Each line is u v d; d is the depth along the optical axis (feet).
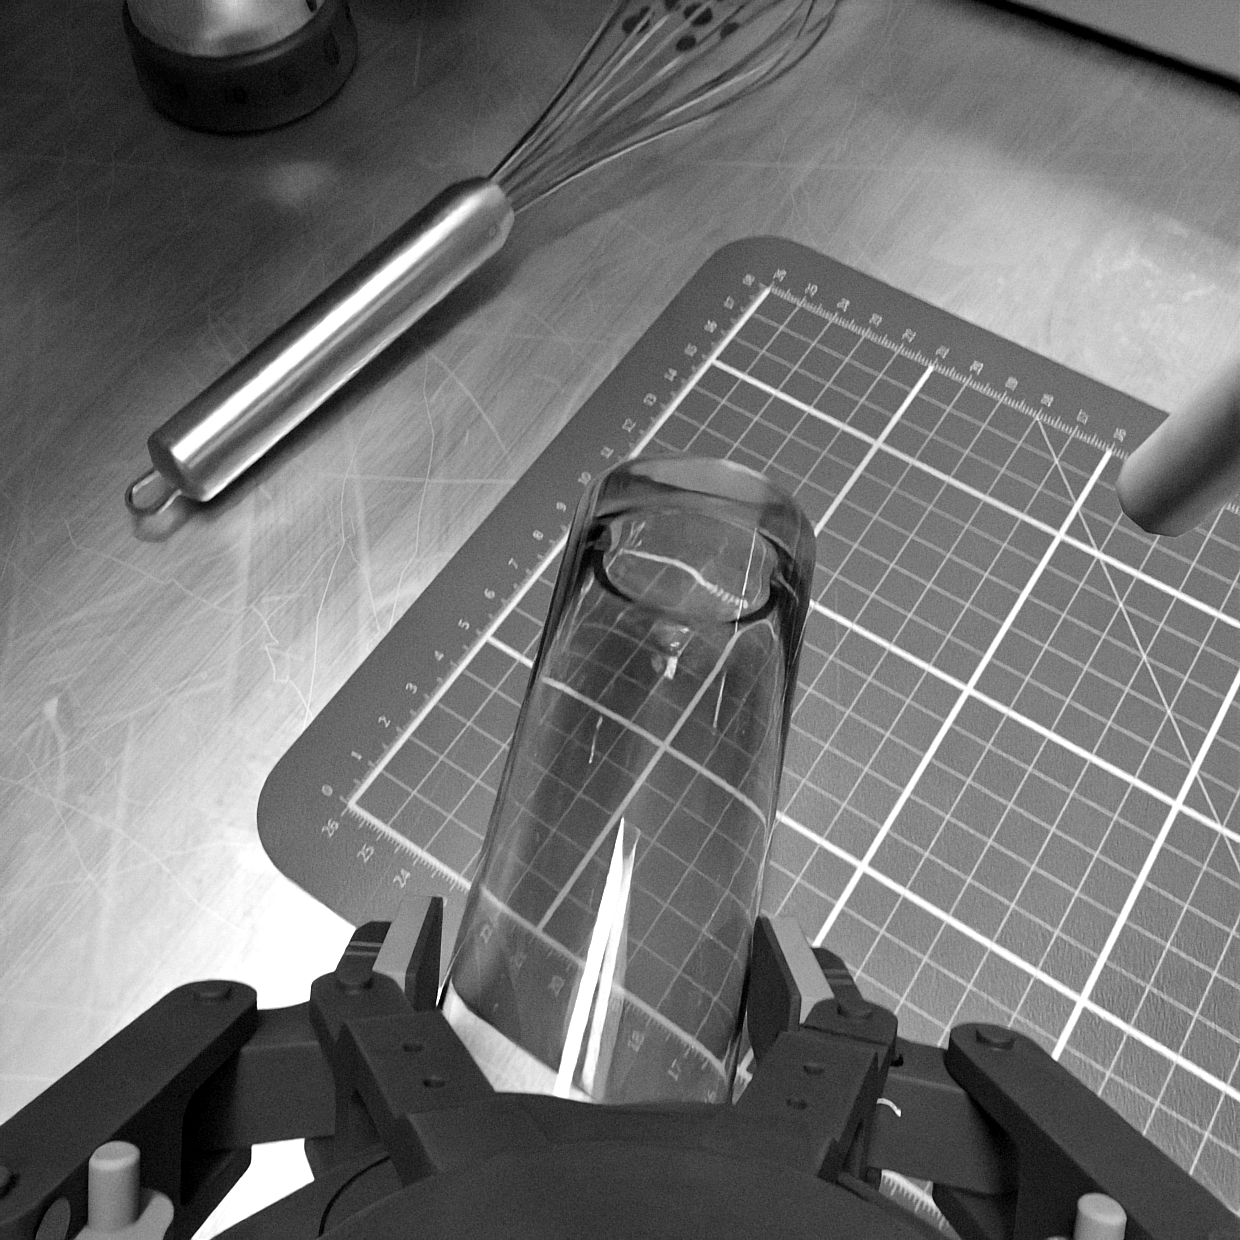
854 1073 0.480
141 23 1.175
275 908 0.861
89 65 1.287
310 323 1.007
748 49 1.281
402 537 1.004
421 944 0.629
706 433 1.037
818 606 0.956
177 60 1.174
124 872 0.875
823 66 1.267
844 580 0.967
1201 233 1.148
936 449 1.025
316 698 0.937
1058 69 1.259
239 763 0.913
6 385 1.086
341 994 0.556
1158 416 1.037
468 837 0.873
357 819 0.880
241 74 1.177
